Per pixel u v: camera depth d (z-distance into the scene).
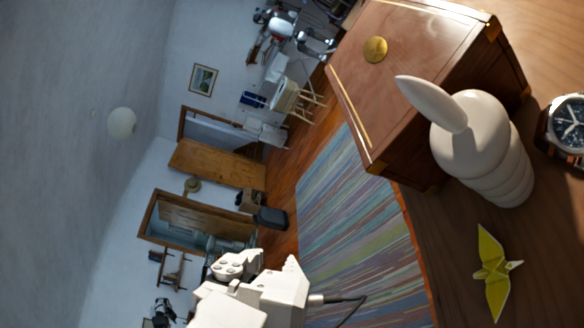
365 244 1.438
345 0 2.086
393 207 1.321
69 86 1.052
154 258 2.491
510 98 0.120
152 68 2.646
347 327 1.238
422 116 0.135
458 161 0.083
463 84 0.115
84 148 1.534
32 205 0.850
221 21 2.616
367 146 0.178
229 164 4.367
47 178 1.017
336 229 1.820
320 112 2.961
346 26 1.668
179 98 3.495
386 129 0.161
